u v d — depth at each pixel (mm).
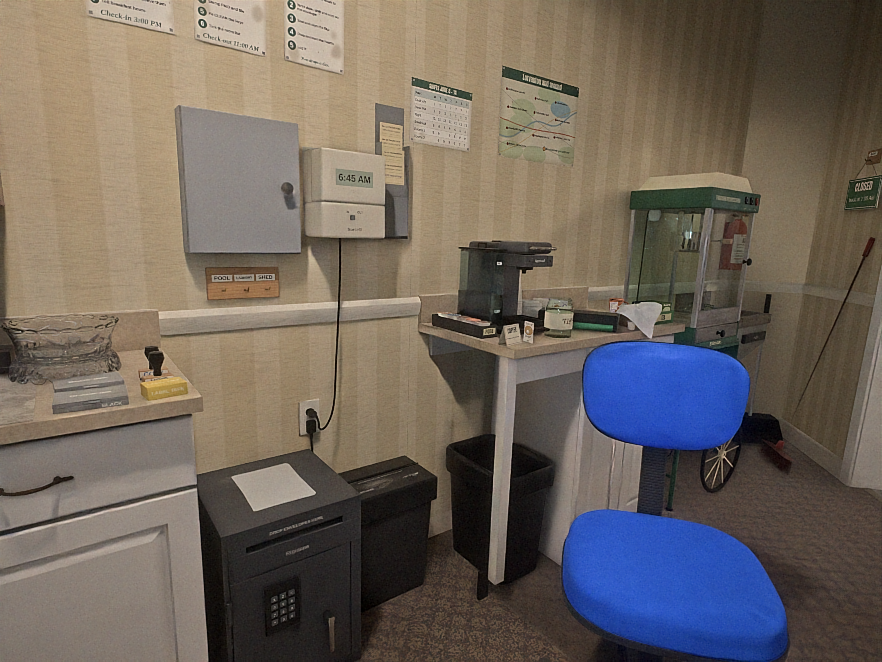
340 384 1714
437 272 1873
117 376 1028
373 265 1709
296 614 1315
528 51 1946
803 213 3108
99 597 958
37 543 884
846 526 2272
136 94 1239
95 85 1189
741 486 2614
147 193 1288
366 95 1589
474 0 1763
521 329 1671
